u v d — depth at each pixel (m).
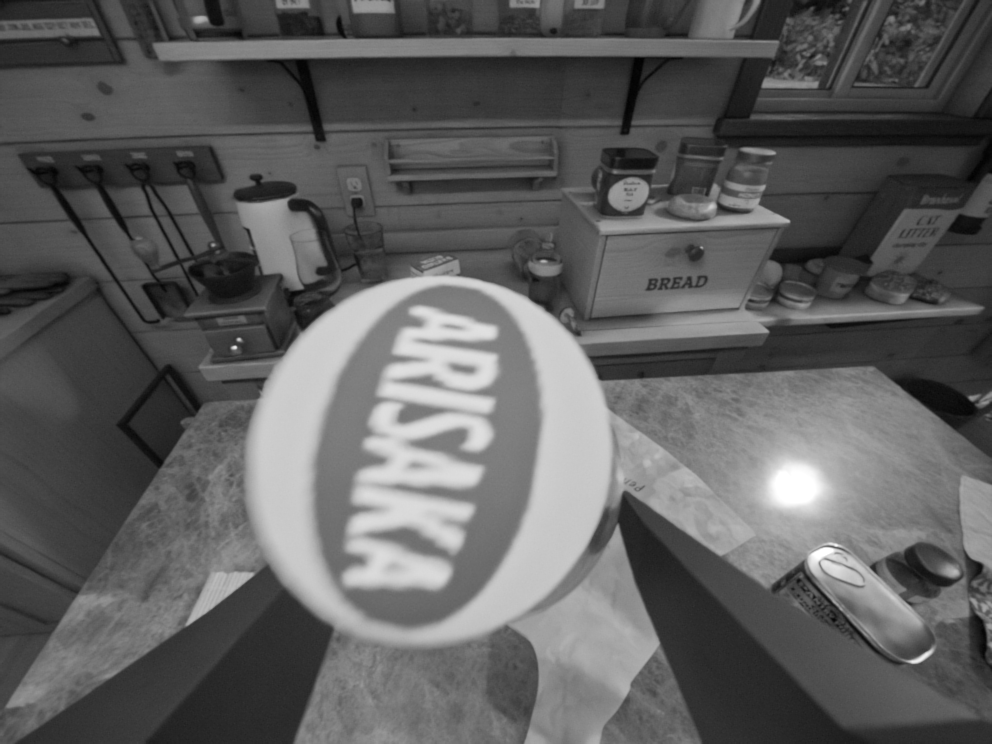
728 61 0.840
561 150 0.929
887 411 0.639
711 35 0.697
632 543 0.090
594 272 0.714
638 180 0.653
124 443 1.085
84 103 0.777
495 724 0.346
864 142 0.967
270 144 0.861
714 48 0.660
